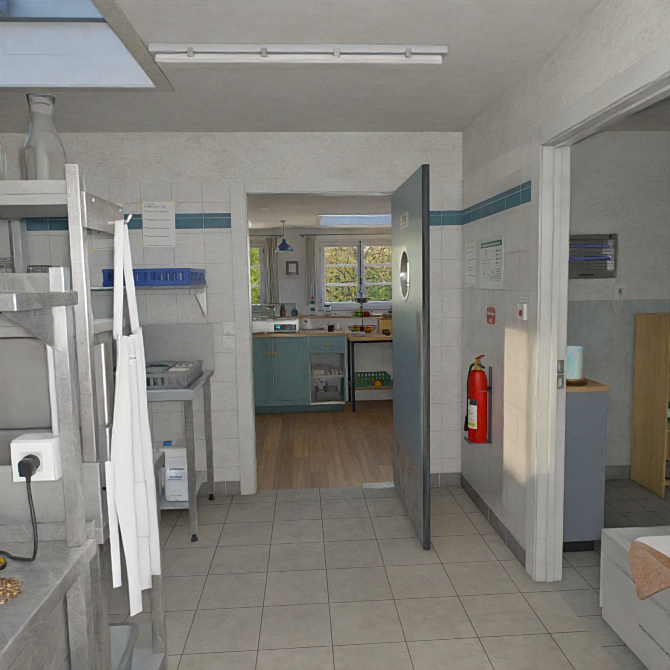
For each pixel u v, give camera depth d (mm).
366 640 2270
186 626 2385
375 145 3689
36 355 1484
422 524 3012
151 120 3331
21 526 1239
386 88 2850
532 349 2631
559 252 2537
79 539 1214
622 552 1257
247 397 3784
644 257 3875
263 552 3024
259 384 6097
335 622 2394
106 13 1974
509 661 2131
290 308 10556
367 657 2168
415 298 3054
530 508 2701
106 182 3606
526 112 2663
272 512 3546
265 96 2938
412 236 3095
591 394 2867
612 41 1924
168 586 2703
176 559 2966
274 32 2185
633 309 3905
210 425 3708
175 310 3711
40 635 1104
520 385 2819
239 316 3729
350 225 9801
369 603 2529
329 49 2295
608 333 3911
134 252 3659
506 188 2945
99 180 3602
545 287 2548
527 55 2459
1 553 1187
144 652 1913
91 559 1332
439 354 3850
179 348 3713
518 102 2757
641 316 3830
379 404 6555
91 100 2950
